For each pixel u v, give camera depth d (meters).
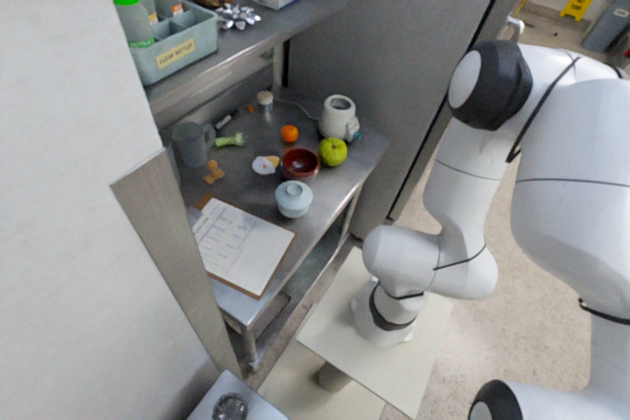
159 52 0.579
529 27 4.647
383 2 1.018
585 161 0.286
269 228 0.937
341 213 1.846
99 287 0.277
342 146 1.084
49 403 0.298
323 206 1.015
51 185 0.198
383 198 1.581
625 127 0.279
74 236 0.230
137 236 0.287
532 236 0.316
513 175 2.601
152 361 0.433
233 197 0.995
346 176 1.106
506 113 0.354
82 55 0.177
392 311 0.698
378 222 1.717
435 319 0.897
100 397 0.367
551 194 0.300
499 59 0.353
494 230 2.220
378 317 0.749
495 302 1.883
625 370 0.319
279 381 1.490
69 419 0.337
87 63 0.181
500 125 0.366
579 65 0.360
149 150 0.250
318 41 1.232
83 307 0.273
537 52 0.362
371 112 1.305
